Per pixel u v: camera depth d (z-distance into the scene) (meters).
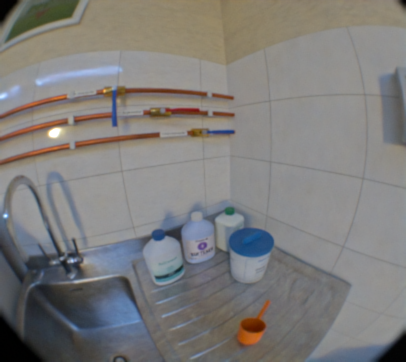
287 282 0.339
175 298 0.319
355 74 0.216
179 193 0.568
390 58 0.109
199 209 0.629
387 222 0.190
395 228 0.165
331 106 0.299
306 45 0.296
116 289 0.363
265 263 0.352
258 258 0.333
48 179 0.303
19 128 0.210
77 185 0.364
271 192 0.515
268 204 0.531
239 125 0.595
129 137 0.406
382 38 0.099
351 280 0.252
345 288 0.235
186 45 0.476
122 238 0.465
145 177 0.489
